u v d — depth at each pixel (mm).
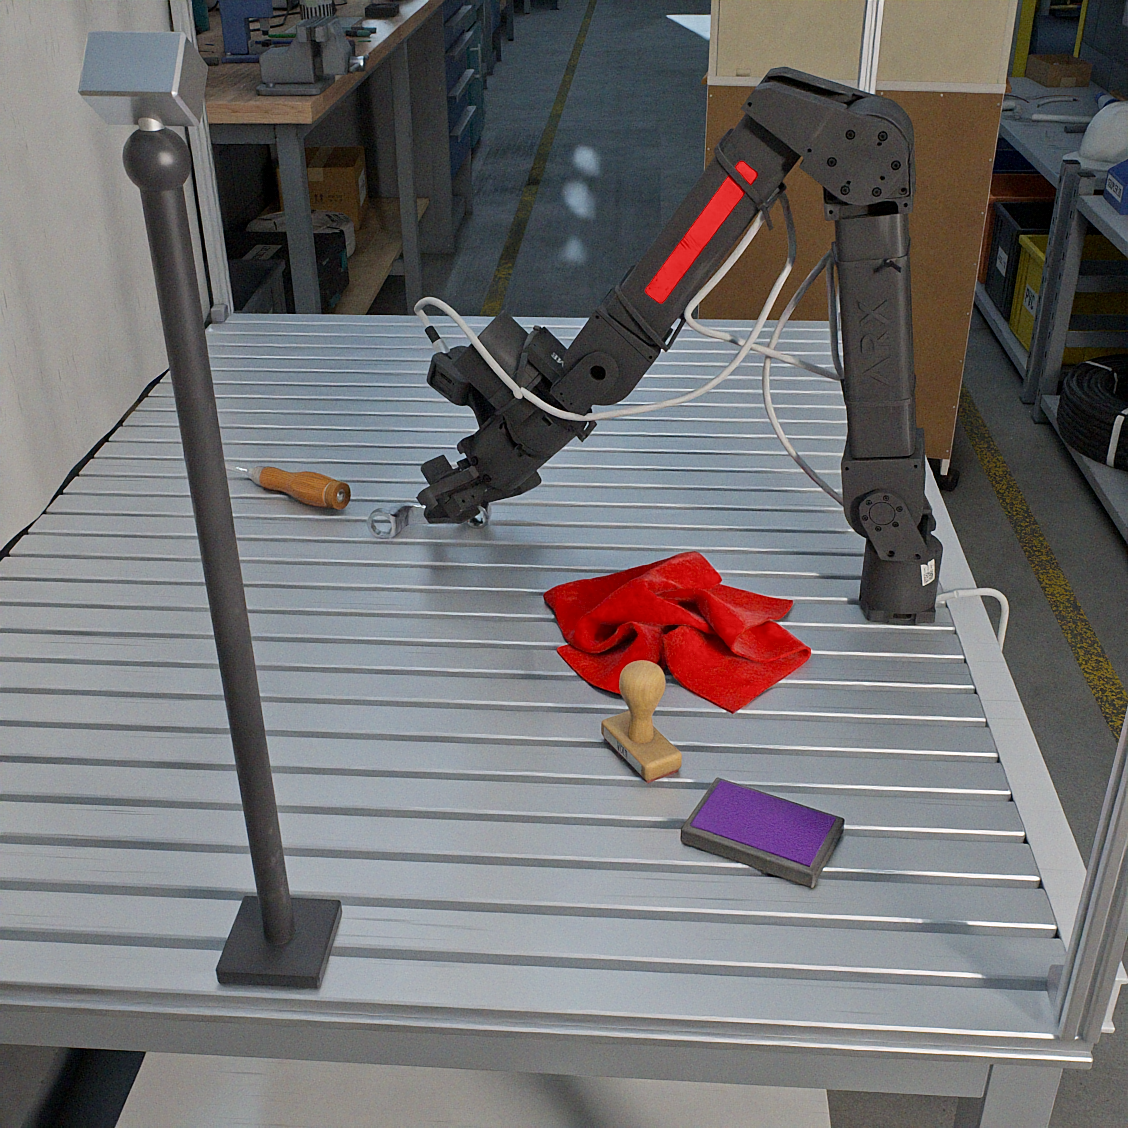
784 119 895
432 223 4695
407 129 3809
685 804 883
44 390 1273
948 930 791
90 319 1374
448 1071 1402
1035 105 4006
